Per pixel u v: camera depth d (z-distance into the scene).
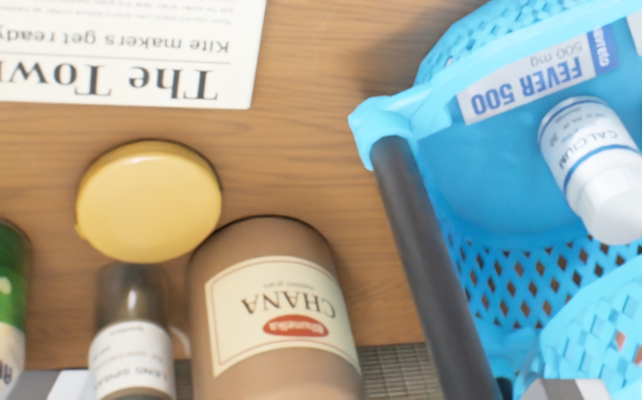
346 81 0.550
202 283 0.557
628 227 0.543
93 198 0.531
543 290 0.614
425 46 0.551
